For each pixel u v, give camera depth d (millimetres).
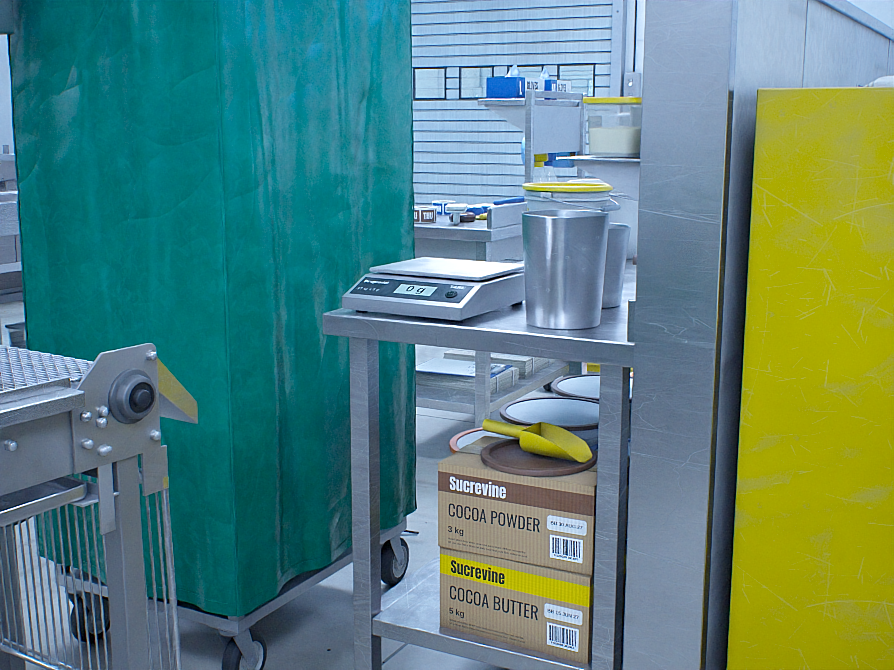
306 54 2276
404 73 2613
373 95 2507
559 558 1938
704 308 1653
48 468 1333
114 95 2170
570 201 2522
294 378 2348
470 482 1993
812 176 1611
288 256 2291
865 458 1642
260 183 2165
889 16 6562
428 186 8128
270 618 2706
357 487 2079
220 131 2065
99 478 1395
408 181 2674
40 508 1341
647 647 1789
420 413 4612
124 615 1463
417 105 8059
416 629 2073
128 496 1443
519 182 7785
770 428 1701
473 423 4461
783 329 1667
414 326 1921
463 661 2493
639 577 1775
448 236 3651
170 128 2119
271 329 2233
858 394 1632
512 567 1982
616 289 2064
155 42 2102
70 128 2240
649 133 1647
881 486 1638
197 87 2074
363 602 2118
